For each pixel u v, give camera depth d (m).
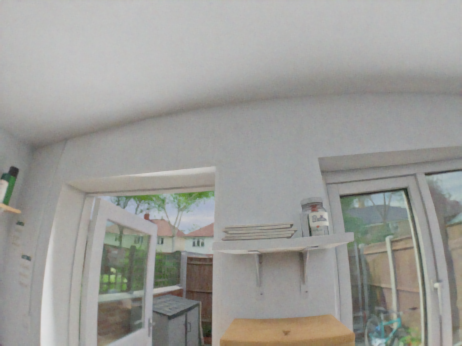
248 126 0.857
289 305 0.549
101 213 1.206
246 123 0.866
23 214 0.969
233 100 0.913
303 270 0.579
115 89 0.813
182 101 0.913
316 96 0.856
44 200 0.942
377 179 0.791
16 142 1.063
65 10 0.450
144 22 0.552
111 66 0.698
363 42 0.591
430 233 0.631
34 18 0.435
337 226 0.754
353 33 0.566
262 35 0.616
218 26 0.587
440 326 0.462
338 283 0.664
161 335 2.137
